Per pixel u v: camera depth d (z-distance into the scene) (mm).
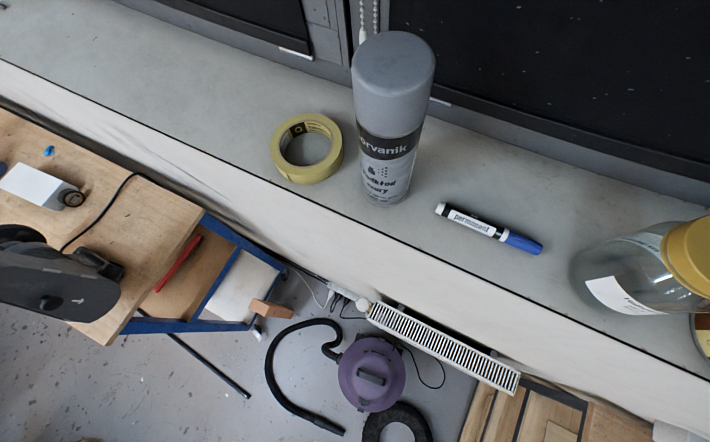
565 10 239
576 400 816
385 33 217
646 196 364
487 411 1399
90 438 1615
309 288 1787
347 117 437
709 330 297
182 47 512
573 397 831
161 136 508
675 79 249
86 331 750
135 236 828
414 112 223
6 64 583
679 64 240
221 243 1154
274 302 1781
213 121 454
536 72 291
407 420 1453
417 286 616
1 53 531
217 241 1158
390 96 202
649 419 716
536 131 344
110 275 683
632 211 359
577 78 279
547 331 446
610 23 234
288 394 1608
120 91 487
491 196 379
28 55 526
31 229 732
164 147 578
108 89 490
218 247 1150
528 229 361
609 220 358
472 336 920
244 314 1582
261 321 1749
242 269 1666
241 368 1670
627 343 313
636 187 369
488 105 344
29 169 867
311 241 749
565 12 240
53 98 674
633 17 226
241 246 1182
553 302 332
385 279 730
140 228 836
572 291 334
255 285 1630
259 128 443
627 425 724
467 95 346
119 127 614
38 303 564
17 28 550
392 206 385
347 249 617
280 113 449
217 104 464
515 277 344
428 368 1600
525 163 391
